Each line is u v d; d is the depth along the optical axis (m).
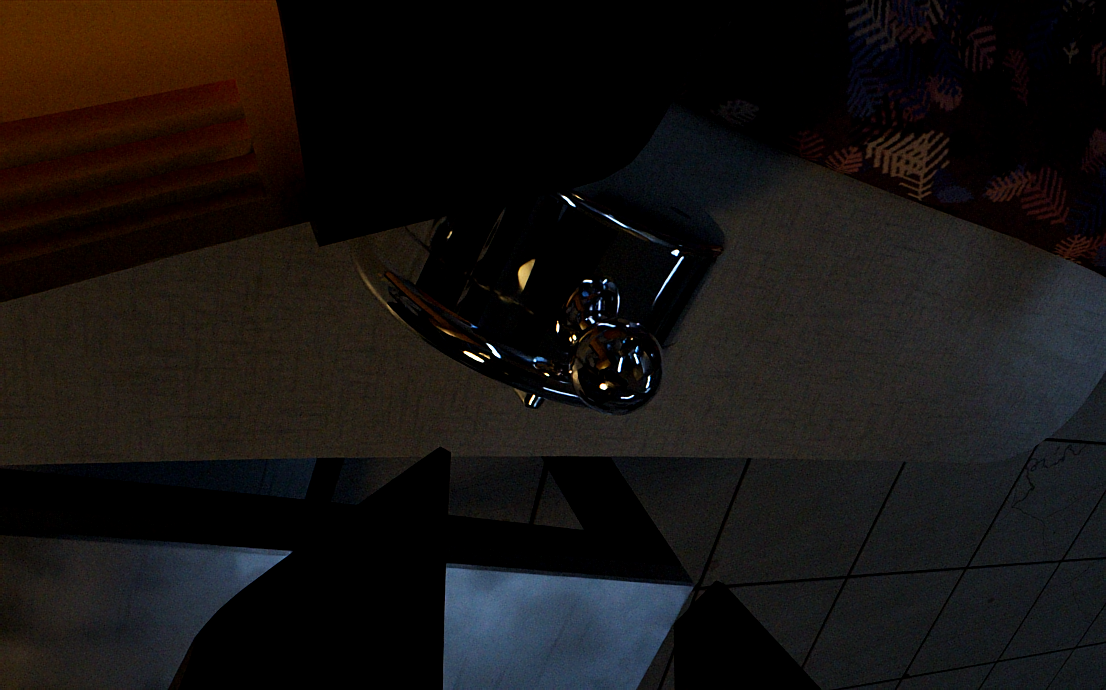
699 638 0.139
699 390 0.285
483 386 0.243
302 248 0.193
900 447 0.354
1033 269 0.325
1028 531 1.924
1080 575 2.184
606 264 0.163
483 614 0.428
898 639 1.938
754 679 0.129
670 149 0.225
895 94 0.231
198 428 0.206
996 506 1.798
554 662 0.476
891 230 0.281
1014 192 0.274
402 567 0.085
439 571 0.089
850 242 0.276
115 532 0.305
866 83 0.224
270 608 0.067
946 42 0.232
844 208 0.266
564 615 0.457
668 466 1.294
